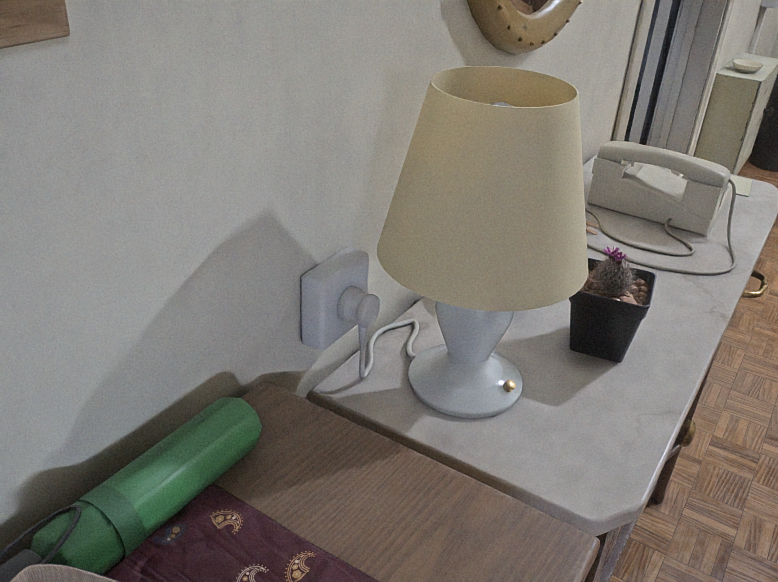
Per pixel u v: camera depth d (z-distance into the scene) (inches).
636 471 28.52
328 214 29.57
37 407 20.29
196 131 22.04
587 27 48.89
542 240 25.52
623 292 33.72
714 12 89.33
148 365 23.51
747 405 83.37
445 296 26.15
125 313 21.95
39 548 19.06
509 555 21.87
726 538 66.81
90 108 18.70
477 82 28.55
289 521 22.51
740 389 85.84
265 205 25.96
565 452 29.21
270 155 25.32
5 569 18.35
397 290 37.16
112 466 23.58
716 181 45.27
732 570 63.82
